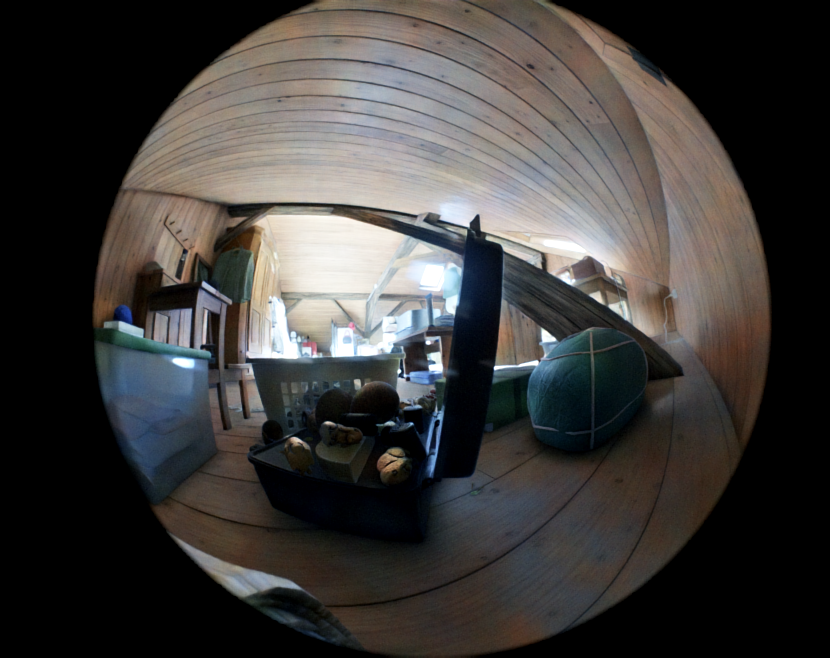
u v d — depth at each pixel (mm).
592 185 629
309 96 292
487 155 712
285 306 5435
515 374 686
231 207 1546
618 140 267
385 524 157
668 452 139
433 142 673
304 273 4958
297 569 69
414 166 979
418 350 2316
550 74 165
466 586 79
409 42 142
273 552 79
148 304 221
